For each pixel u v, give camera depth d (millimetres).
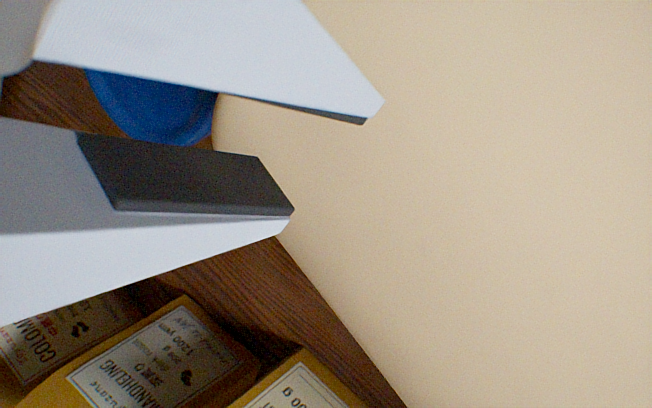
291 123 162
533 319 137
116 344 489
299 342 488
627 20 121
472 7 129
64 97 563
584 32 123
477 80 130
